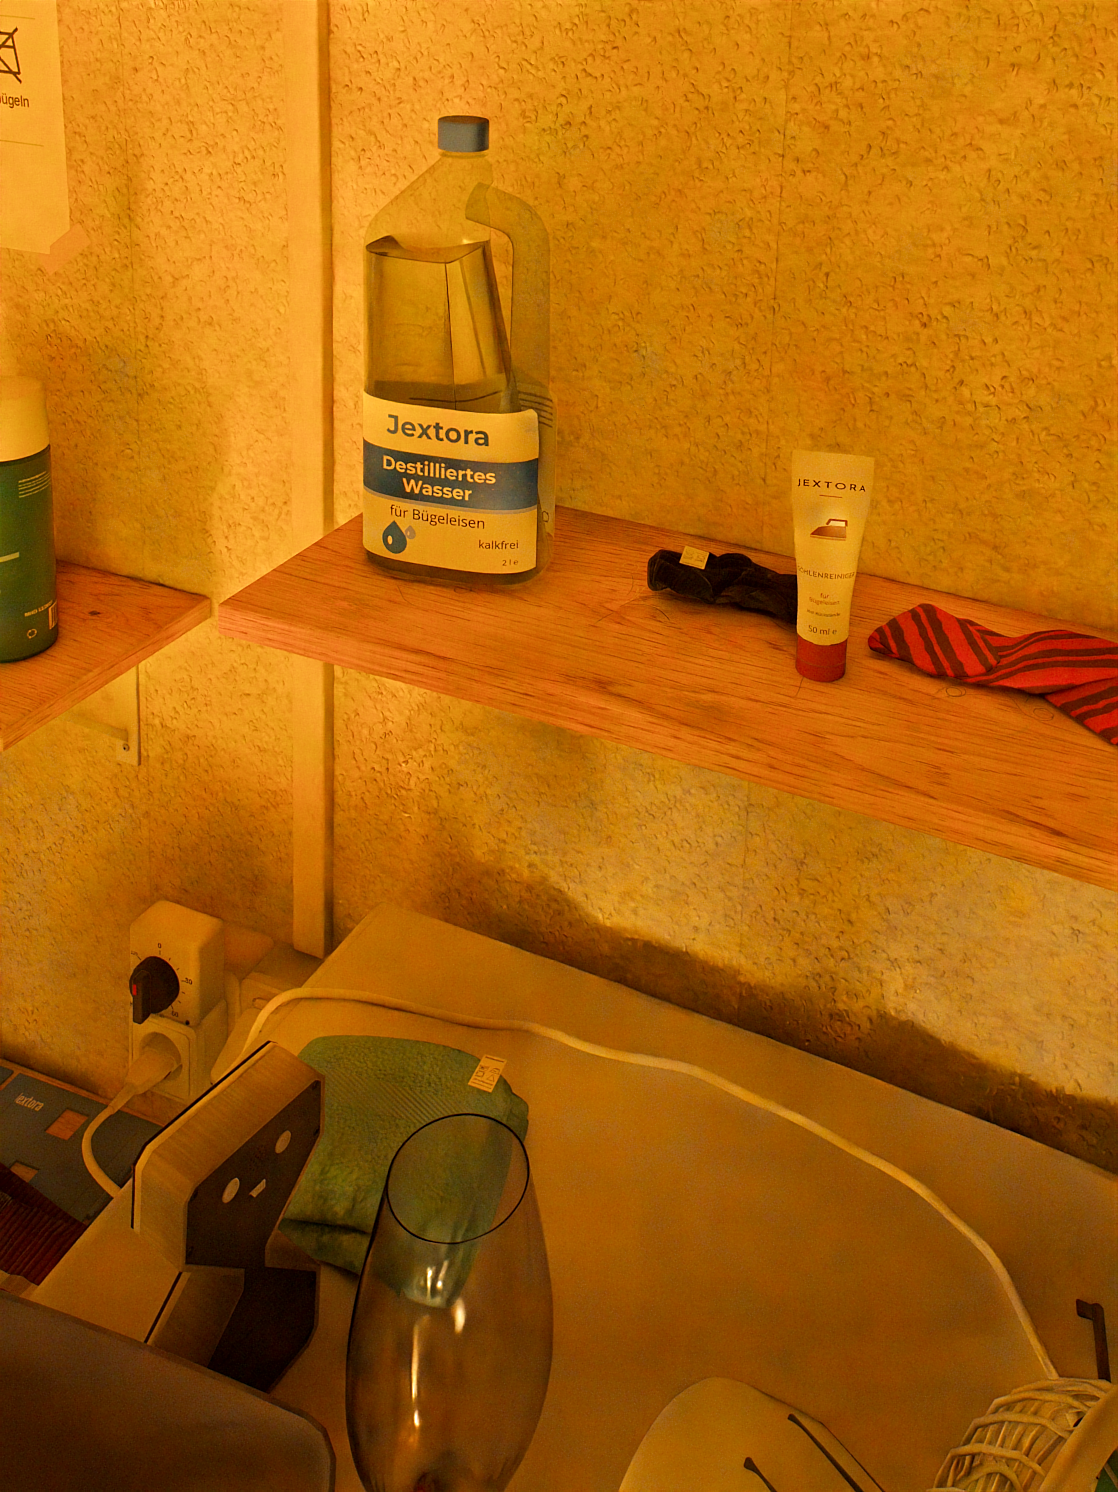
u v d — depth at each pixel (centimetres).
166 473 117.4
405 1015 98.8
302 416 109.2
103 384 118.2
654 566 90.5
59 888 131.3
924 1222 86.2
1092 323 86.2
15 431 104.0
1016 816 70.9
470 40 98.9
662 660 83.2
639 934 107.8
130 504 119.5
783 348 94.3
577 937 110.1
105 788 126.8
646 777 105.0
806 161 91.2
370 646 83.9
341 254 106.6
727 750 75.9
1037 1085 97.5
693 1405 50.5
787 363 94.4
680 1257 83.4
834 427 94.0
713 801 103.1
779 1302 81.4
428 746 112.3
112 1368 69.8
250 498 114.5
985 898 96.3
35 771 129.8
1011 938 96.1
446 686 82.3
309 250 105.9
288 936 121.7
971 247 88.1
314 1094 75.7
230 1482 67.9
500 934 112.9
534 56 97.2
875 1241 84.9
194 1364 68.7
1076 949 94.5
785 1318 80.6
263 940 122.1
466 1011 99.3
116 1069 132.5
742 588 87.1
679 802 104.3
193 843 124.0
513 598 89.6
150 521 119.0
